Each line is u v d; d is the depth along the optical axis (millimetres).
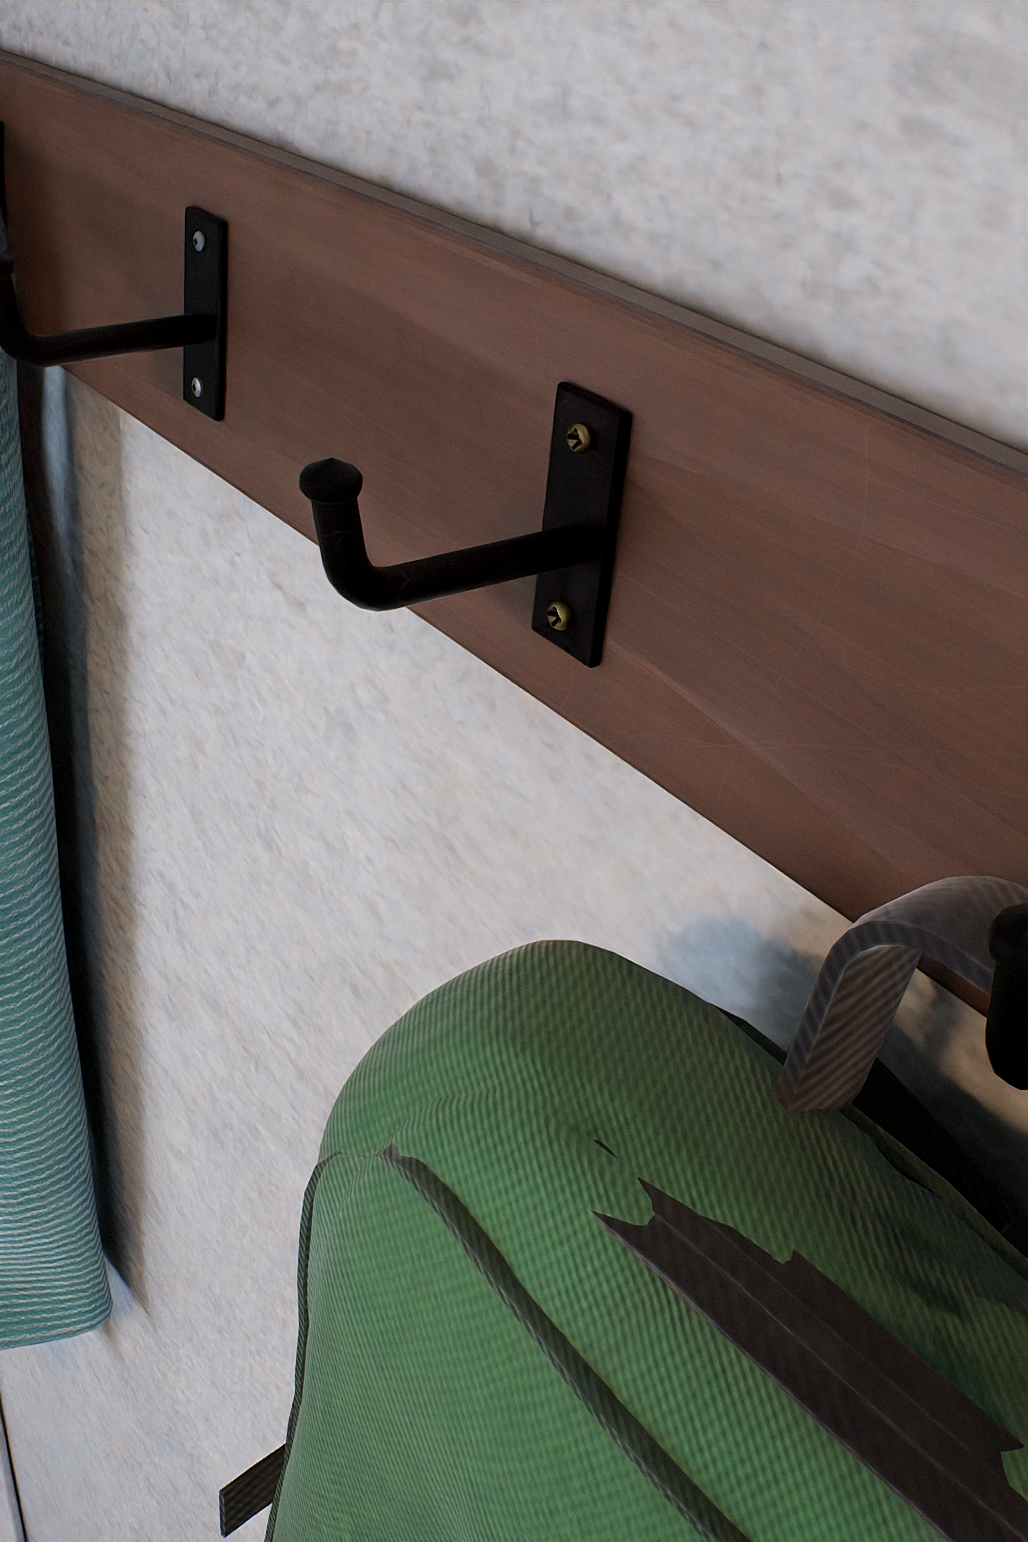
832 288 310
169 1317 813
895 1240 255
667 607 346
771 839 339
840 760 317
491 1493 245
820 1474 219
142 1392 896
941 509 281
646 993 297
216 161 447
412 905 502
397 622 467
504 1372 249
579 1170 254
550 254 366
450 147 392
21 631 614
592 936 430
